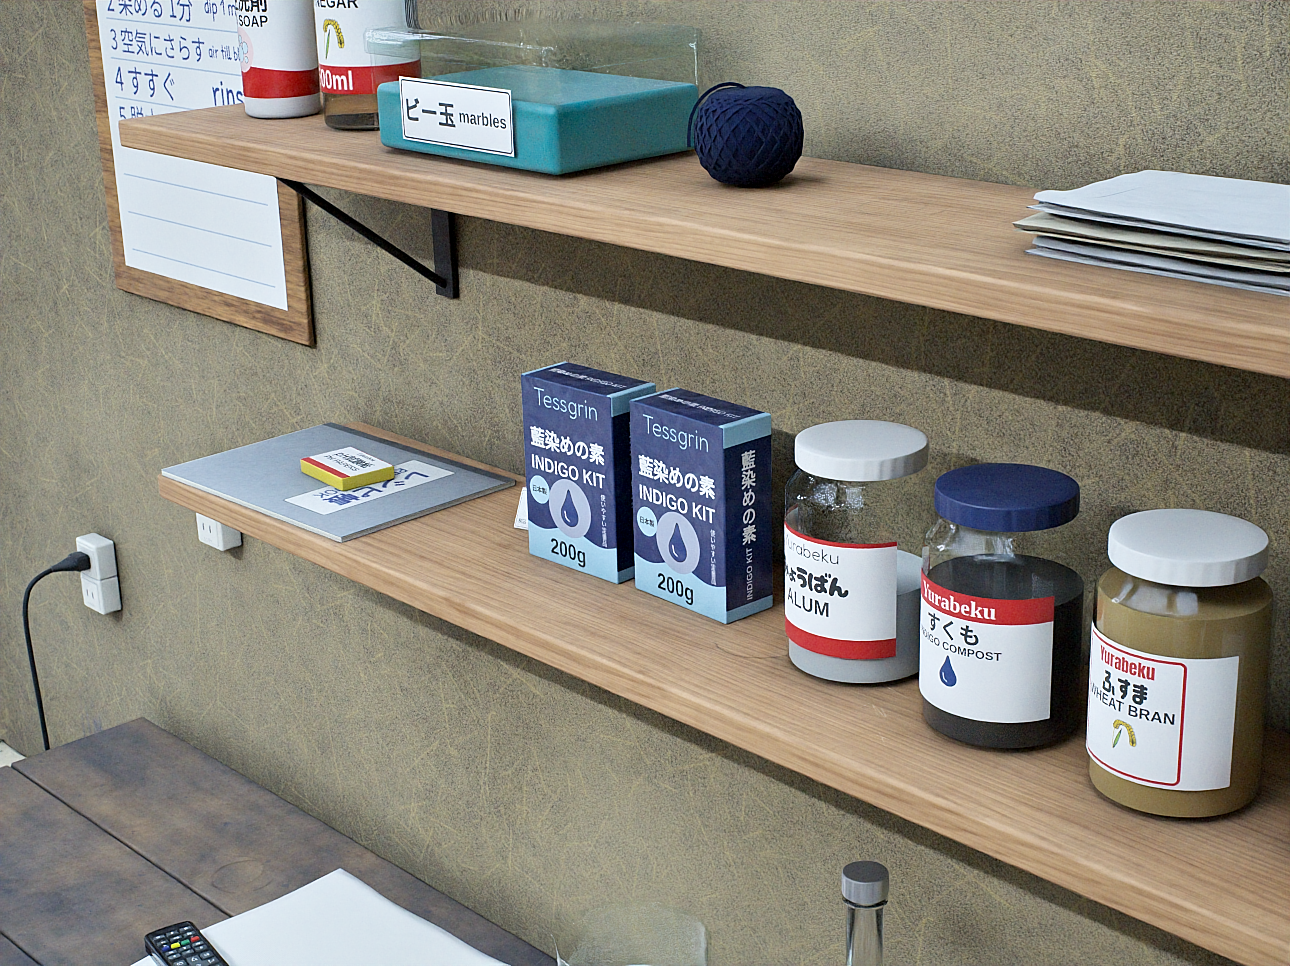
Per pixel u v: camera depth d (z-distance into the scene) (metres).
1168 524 1.084
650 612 1.378
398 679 1.897
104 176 2.062
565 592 1.418
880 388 1.354
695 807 1.612
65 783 2.123
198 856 1.966
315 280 1.836
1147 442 1.205
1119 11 1.148
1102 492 1.239
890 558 1.220
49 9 2.083
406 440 1.770
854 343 1.362
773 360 1.423
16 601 2.521
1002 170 1.236
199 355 2.027
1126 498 1.227
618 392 1.393
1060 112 1.194
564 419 1.425
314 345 1.864
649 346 1.517
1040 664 1.140
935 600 1.154
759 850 1.566
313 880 1.915
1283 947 0.963
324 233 1.806
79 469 2.295
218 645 2.149
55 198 2.177
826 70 1.321
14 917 1.868
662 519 1.379
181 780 2.122
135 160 2.006
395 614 1.873
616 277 1.526
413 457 1.707
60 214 2.177
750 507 1.342
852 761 1.157
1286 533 1.150
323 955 1.788
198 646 2.184
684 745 1.603
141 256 2.044
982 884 1.396
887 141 1.298
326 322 1.839
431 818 1.914
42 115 2.152
